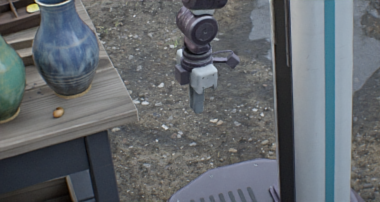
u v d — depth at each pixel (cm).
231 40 307.9
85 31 153.2
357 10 317.2
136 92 287.8
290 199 193.7
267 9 322.4
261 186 210.0
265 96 280.6
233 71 293.0
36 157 156.5
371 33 304.5
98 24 323.3
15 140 149.2
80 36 151.9
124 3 333.9
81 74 153.4
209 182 212.6
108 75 162.6
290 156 186.2
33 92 160.1
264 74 290.2
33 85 161.9
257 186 210.1
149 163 258.9
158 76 294.0
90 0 337.7
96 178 161.9
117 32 317.9
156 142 266.5
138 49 308.0
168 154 261.6
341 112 173.5
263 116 272.5
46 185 203.2
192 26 190.3
